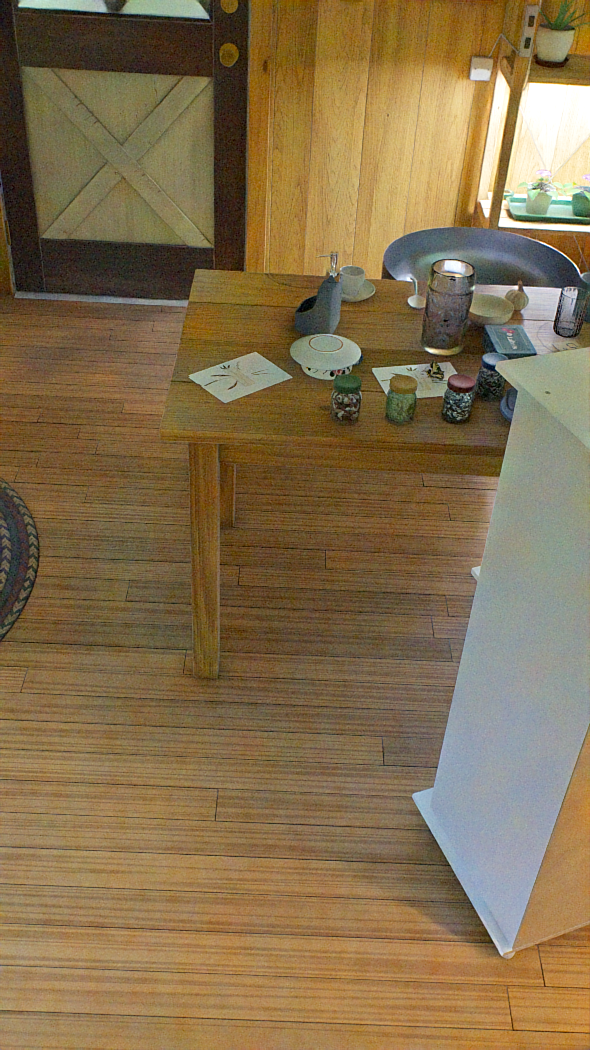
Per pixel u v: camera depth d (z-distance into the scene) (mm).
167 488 3038
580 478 1387
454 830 2020
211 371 2121
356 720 2365
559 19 3130
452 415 2007
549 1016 1838
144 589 2681
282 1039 1782
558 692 1548
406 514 2999
